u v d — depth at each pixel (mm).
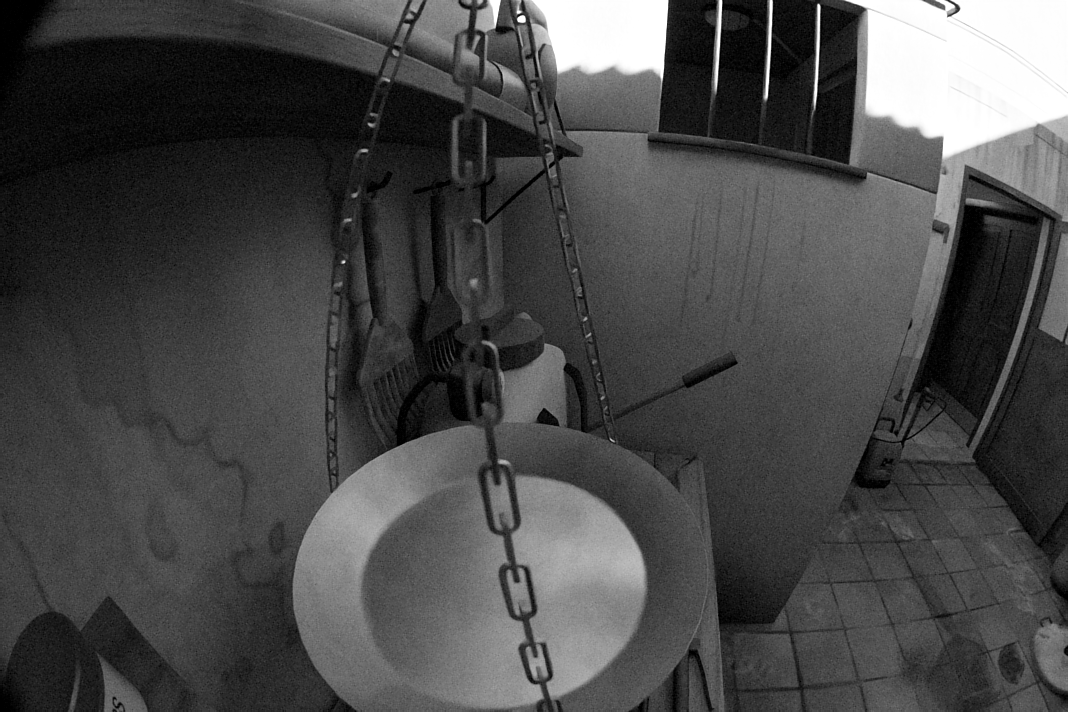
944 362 3243
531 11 485
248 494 262
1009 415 2083
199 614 179
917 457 2491
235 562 234
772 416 977
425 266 557
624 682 174
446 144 477
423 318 575
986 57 1199
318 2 130
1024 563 1460
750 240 796
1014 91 1240
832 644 1282
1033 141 1348
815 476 1047
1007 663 969
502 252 865
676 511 283
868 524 1905
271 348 289
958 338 3023
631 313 898
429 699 162
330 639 163
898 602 1423
